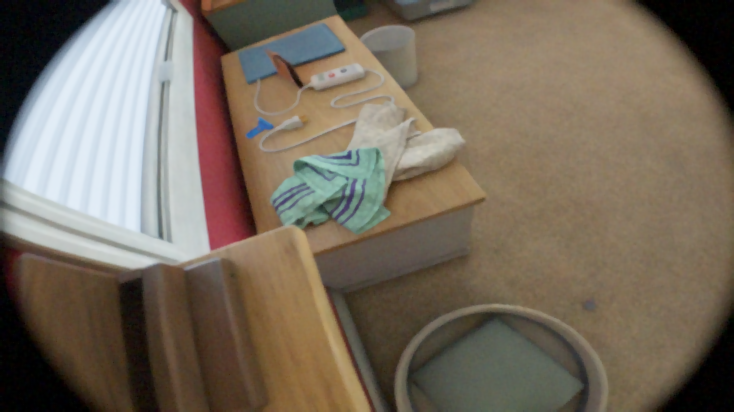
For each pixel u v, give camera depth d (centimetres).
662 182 92.1
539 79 122.7
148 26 60.3
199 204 45.4
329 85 74.3
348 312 91.5
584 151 103.0
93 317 13.5
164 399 12.4
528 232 93.9
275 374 15.4
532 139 109.4
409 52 116.7
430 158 55.4
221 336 15.4
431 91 130.6
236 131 74.4
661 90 108.7
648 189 92.1
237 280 18.1
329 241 55.0
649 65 115.9
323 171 58.6
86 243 24.8
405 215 54.5
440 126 120.3
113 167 35.8
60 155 28.4
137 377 13.8
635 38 125.3
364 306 93.0
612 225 89.4
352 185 54.6
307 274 17.9
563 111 112.7
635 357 71.7
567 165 101.8
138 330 15.6
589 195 95.4
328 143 66.3
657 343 71.9
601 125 106.6
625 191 93.4
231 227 54.7
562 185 98.8
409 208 55.0
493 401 67.4
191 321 15.9
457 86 129.2
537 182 101.1
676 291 76.8
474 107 121.7
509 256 91.6
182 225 39.7
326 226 56.6
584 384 69.6
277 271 18.3
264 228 59.1
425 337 80.1
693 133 97.5
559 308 82.0
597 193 95.1
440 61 139.2
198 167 50.5
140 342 15.3
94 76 37.7
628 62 118.7
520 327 81.1
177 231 38.4
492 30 144.2
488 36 142.3
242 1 93.3
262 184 64.5
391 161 55.7
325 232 56.0
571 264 86.8
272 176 65.0
